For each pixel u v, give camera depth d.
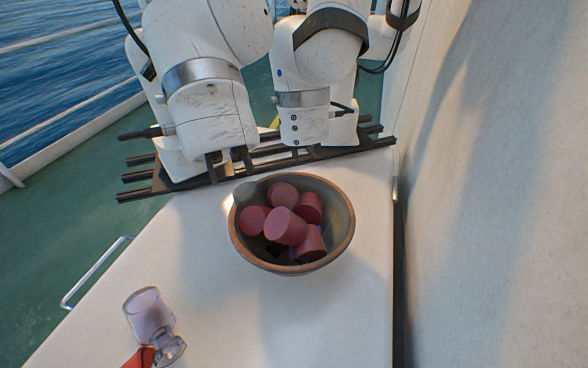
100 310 0.392
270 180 0.462
